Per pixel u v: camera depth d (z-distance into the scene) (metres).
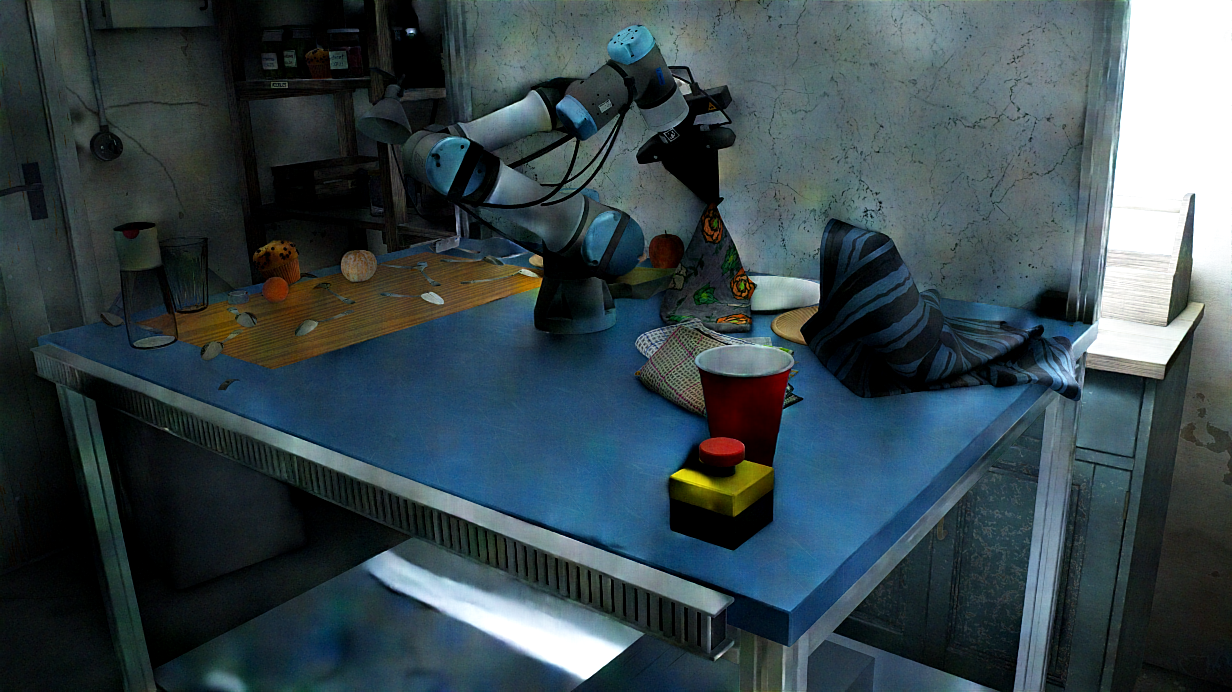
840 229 1.214
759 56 1.721
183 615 2.414
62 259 2.631
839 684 1.439
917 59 1.551
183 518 2.470
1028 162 1.486
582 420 1.151
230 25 2.820
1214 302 1.855
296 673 1.795
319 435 1.130
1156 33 1.797
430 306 1.667
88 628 2.363
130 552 2.728
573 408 1.189
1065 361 1.297
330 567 2.626
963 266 1.591
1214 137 1.784
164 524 2.449
